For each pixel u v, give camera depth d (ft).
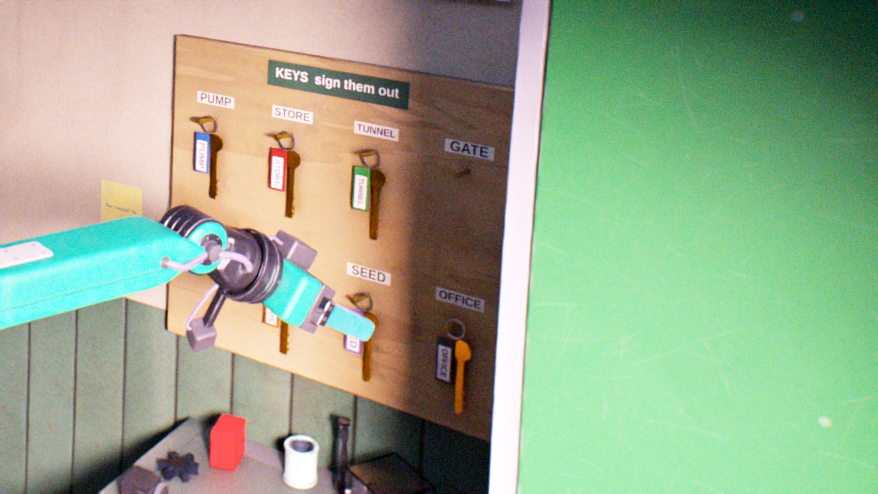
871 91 2.448
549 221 2.842
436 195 4.528
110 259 3.109
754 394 2.655
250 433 5.272
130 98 5.385
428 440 4.782
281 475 4.960
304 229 4.881
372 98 4.617
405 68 4.597
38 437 6.009
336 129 4.728
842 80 2.471
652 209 2.709
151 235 3.231
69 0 5.505
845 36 2.457
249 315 5.099
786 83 2.525
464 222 4.481
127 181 5.464
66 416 5.883
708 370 2.699
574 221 2.809
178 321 5.322
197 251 3.293
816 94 2.499
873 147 2.461
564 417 2.897
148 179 5.393
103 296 3.116
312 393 5.058
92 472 5.834
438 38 4.503
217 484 4.879
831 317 2.550
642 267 2.741
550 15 2.793
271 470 4.993
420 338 4.657
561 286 2.851
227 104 5.005
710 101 2.609
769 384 2.636
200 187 5.149
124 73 5.384
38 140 5.740
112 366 5.672
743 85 2.569
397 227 4.641
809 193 2.534
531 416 2.943
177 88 5.143
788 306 2.590
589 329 2.830
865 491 2.571
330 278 4.845
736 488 2.708
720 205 2.630
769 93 2.545
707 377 2.702
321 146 4.779
